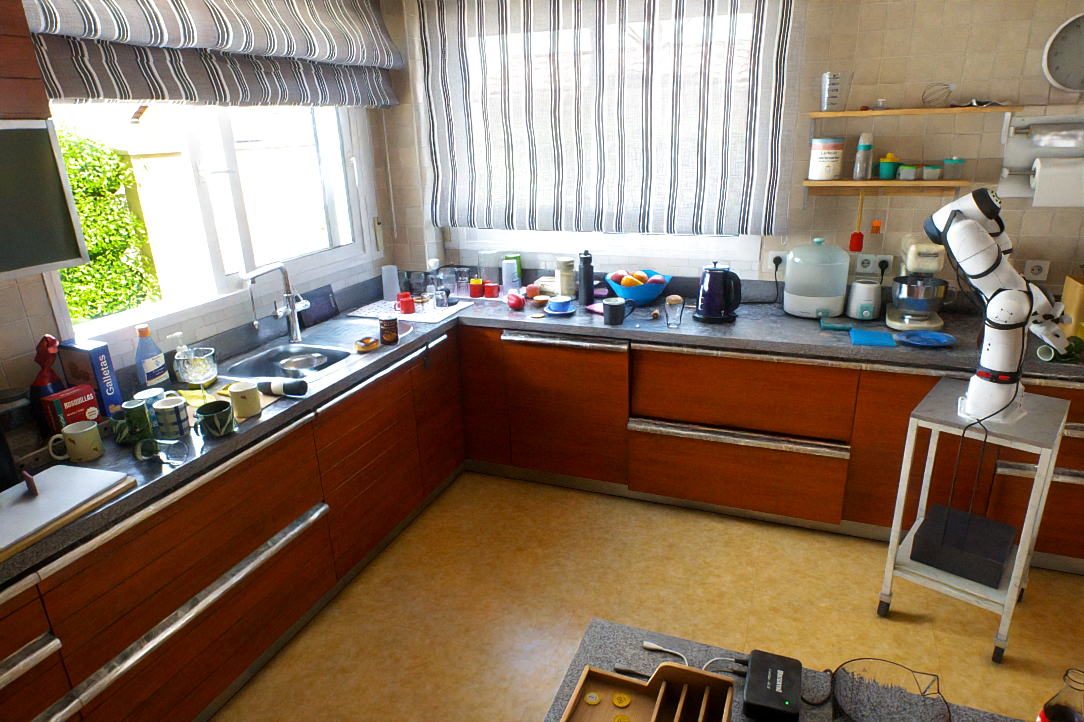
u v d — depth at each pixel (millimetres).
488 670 2241
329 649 2354
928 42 2694
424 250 3611
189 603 1925
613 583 2642
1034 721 1996
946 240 2140
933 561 2324
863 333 2681
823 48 2828
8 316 1949
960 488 2614
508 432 3297
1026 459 2496
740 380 2791
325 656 2323
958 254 2107
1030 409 2168
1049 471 2298
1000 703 2059
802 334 2738
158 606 1818
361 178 3366
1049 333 2281
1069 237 2734
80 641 1625
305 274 3061
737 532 2940
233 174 2650
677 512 3102
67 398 1909
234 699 2161
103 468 1820
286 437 2211
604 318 2955
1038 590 2533
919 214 2898
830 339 2667
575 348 2979
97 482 1700
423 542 2940
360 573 2749
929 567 2332
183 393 2266
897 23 2710
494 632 2407
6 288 1937
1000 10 2582
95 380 2026
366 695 2159
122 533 1699
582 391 3049
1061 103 2607
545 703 2108
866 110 2809
